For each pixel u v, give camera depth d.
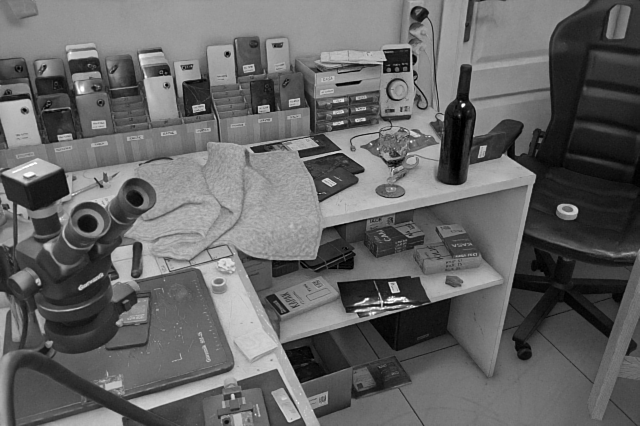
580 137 2.077
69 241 0.633
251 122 1.689
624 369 1.694
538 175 2.060
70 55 1.572
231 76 1.724
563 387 1.907
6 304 1.084
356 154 1.663
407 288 1.652
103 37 1.591
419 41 1.873
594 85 2.005
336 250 1.795
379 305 1.615
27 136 1.490
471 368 1.978
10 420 0.444
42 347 0.942
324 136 1.765
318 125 1.766
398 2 1.864
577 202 1.952
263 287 1.690
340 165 1.581
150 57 1.634
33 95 1.568
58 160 1.535
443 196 1.470
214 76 1.707
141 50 1.638
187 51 1.692
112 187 1.490
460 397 1.870
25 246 0.733
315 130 1.779
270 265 1.665
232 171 1.426
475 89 2.212
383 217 1.899
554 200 1.956
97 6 1.550
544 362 2.003
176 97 1.666
